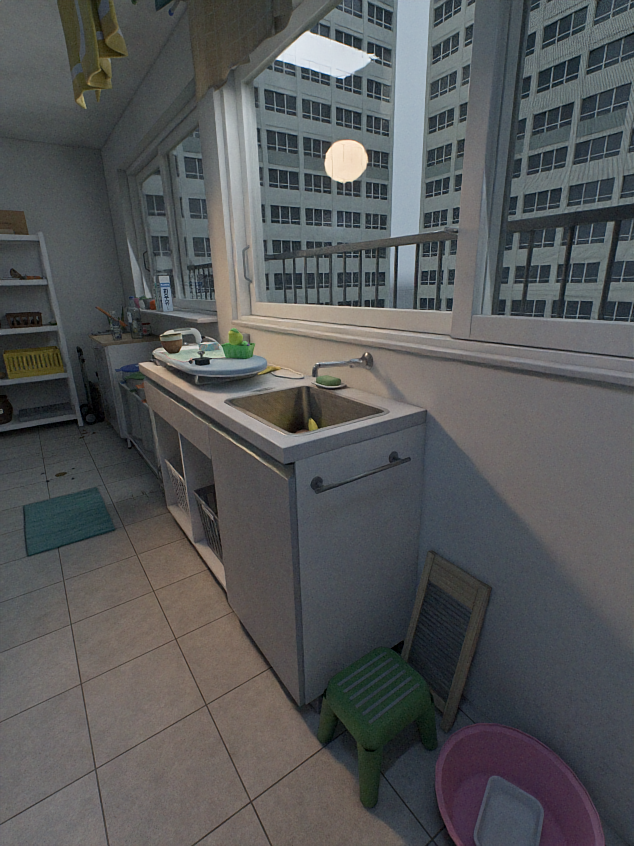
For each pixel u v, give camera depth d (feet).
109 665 4.553
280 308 6.087
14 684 4.364
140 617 5.203
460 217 3.274
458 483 3.649
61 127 10.359
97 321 13.132
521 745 3.370
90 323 13.037
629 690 2.795
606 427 2.595
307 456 3.121
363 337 4.386
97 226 12.521
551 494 2.973
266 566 3.783
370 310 4.535
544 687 3.337
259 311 6.638
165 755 3.664
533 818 3.144
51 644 4.843
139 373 8.992
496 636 3.637
